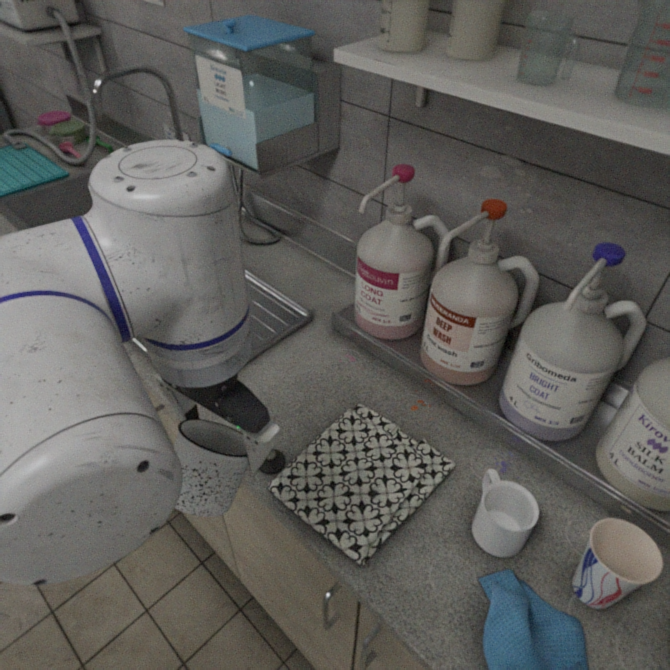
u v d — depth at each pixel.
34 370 0.262
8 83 2.712
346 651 1.082
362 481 0.909
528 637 0.700
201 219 0.360
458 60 0.789
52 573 0.258
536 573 0.813
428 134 1.038
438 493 0.915
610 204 0.855
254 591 1.490
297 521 0.875
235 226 0.401
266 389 1.093
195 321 0.411
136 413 0.265
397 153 1.116
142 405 0.277
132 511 0.264
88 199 1.881
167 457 0.263
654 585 0.802
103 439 0.238
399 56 0.804
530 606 0.772
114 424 0.248
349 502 0.881
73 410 0.245
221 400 0.505
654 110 0.630
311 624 1.188
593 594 0.748
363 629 0.926
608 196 0.851
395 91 1.044
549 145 0.878
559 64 0.772
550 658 0.719
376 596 0.787
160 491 0.267
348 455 0.960
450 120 0.988
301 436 1.004
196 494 0.548
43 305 0.305
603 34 0.749
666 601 0.785
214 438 0.625
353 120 1.160
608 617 0.768
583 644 0.738
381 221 1.251
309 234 1.447
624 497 0.855
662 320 0.887
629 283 0.896
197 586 1.667
